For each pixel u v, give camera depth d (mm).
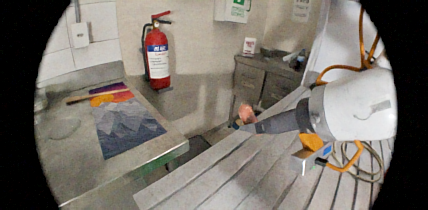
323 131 157
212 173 301
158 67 808
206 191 265
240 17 1086
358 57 568
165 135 411
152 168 347
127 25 705
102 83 711
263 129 225
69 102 526
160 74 833
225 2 941
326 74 721
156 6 761
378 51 482
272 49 1551
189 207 236
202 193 261
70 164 283
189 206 238
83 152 322
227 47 1325
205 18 1029
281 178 295
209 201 250
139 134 403
